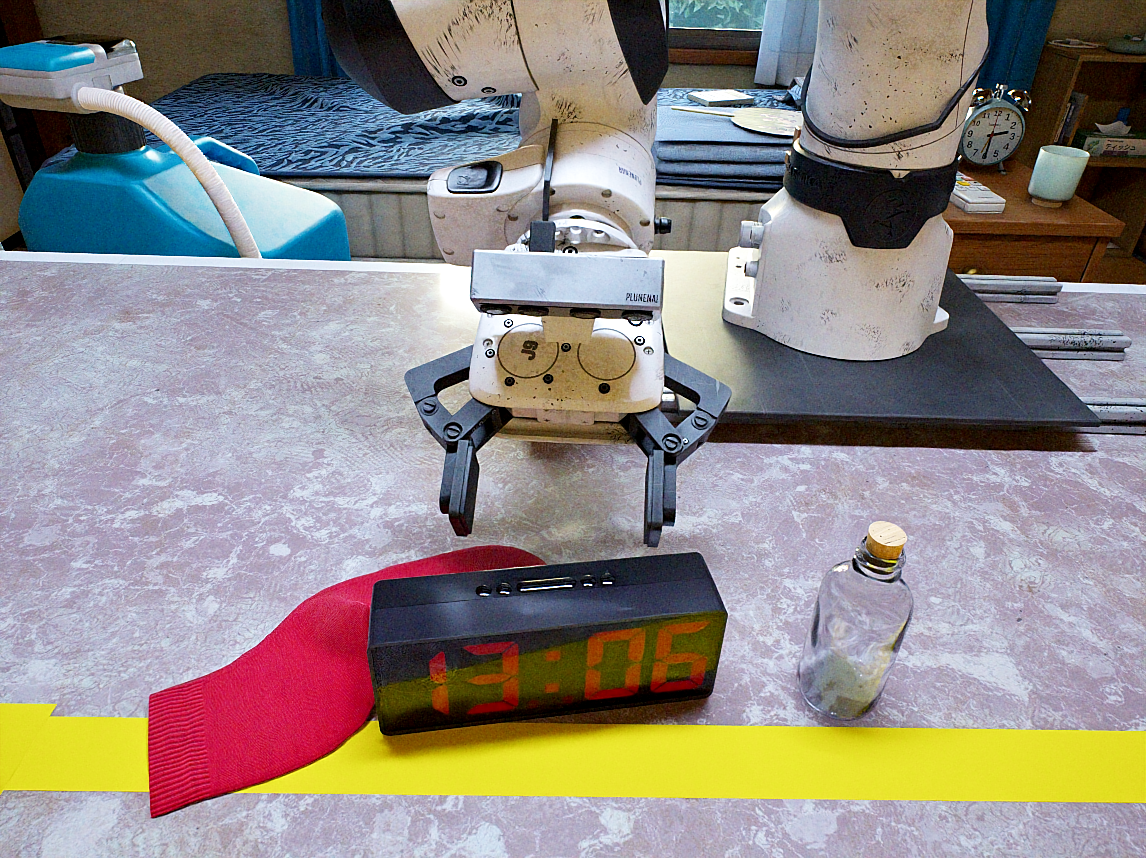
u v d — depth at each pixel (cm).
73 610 41.0
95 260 79.0
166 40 267.1
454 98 45.1
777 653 40.2
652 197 45.8
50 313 68.6
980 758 35.6
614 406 39.4
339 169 169.5
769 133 168.8
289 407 57.5
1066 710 37.9
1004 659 40.3
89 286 73.3
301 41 252.7
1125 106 284.3
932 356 61.7
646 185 45.1
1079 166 127.3
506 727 36.1
